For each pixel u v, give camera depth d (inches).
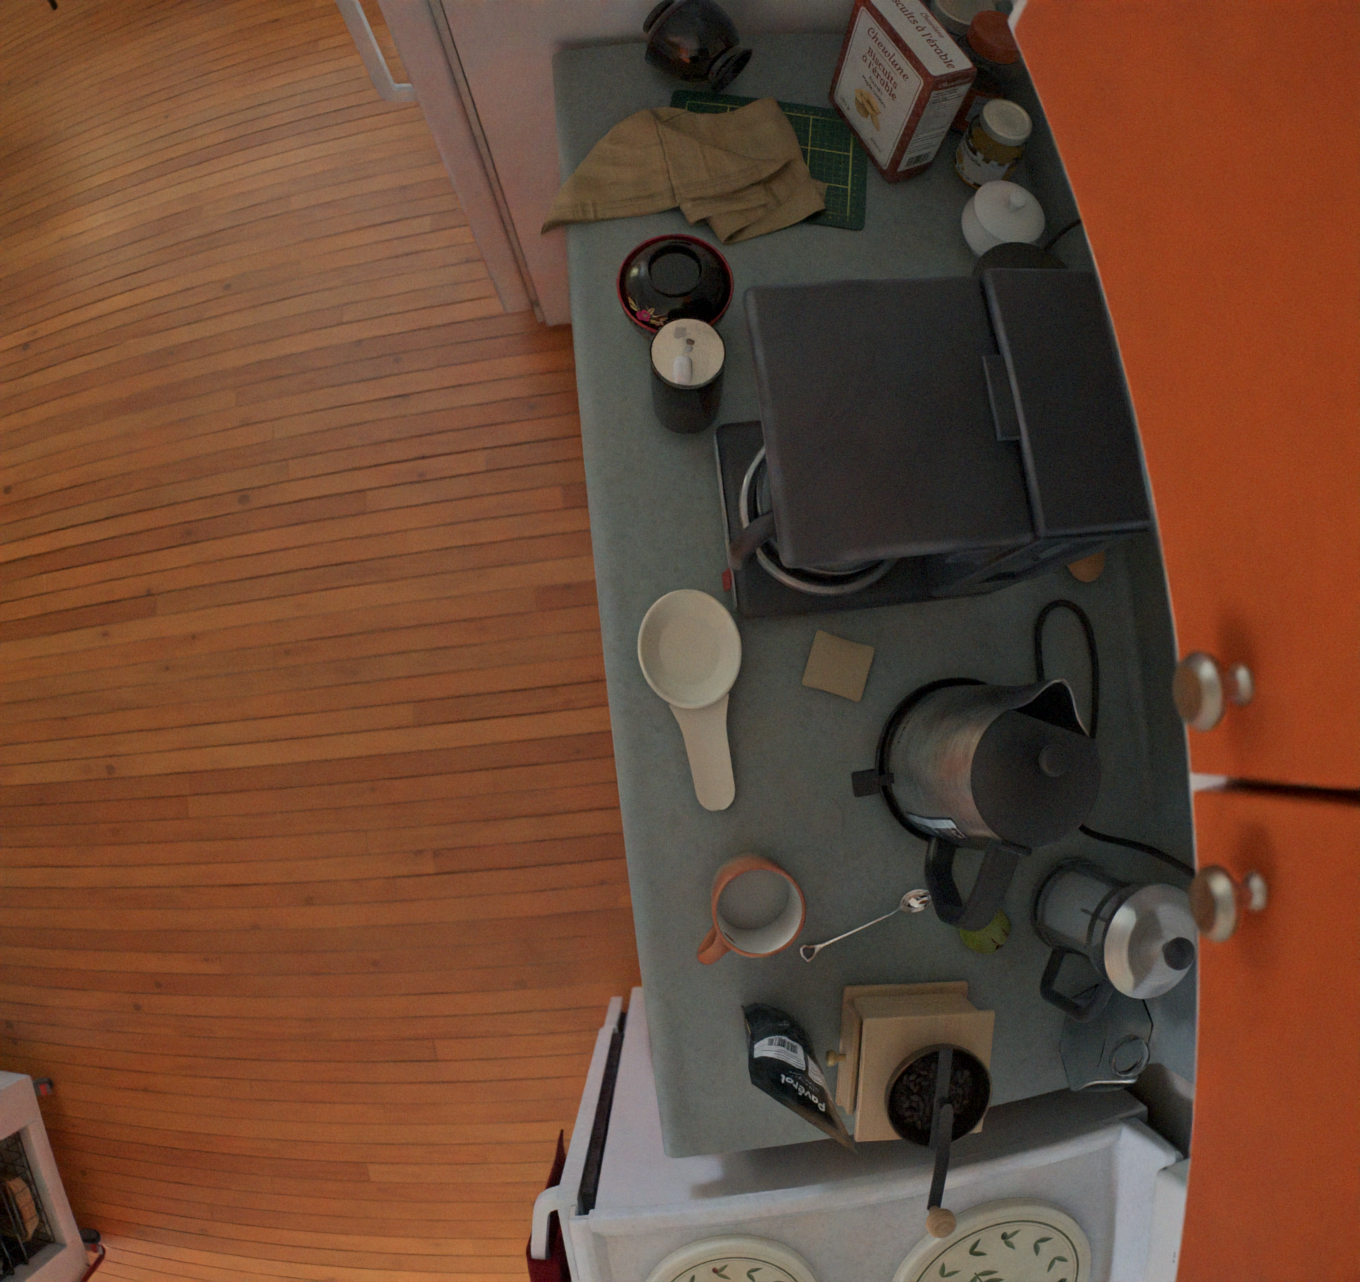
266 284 72.56
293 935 67.85
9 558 70.54
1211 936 10.26
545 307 67.28
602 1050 52.92
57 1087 66.27
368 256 72.69
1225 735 11.24
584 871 68.39
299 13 75.58
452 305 72.21
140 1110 66.26
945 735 27.65
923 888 33.48
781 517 21.53
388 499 70.81
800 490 21.53
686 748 33.35
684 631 34.06
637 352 35.23
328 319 72.19
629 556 34.54
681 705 33.17
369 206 73.15
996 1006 33.06
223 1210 65.49
